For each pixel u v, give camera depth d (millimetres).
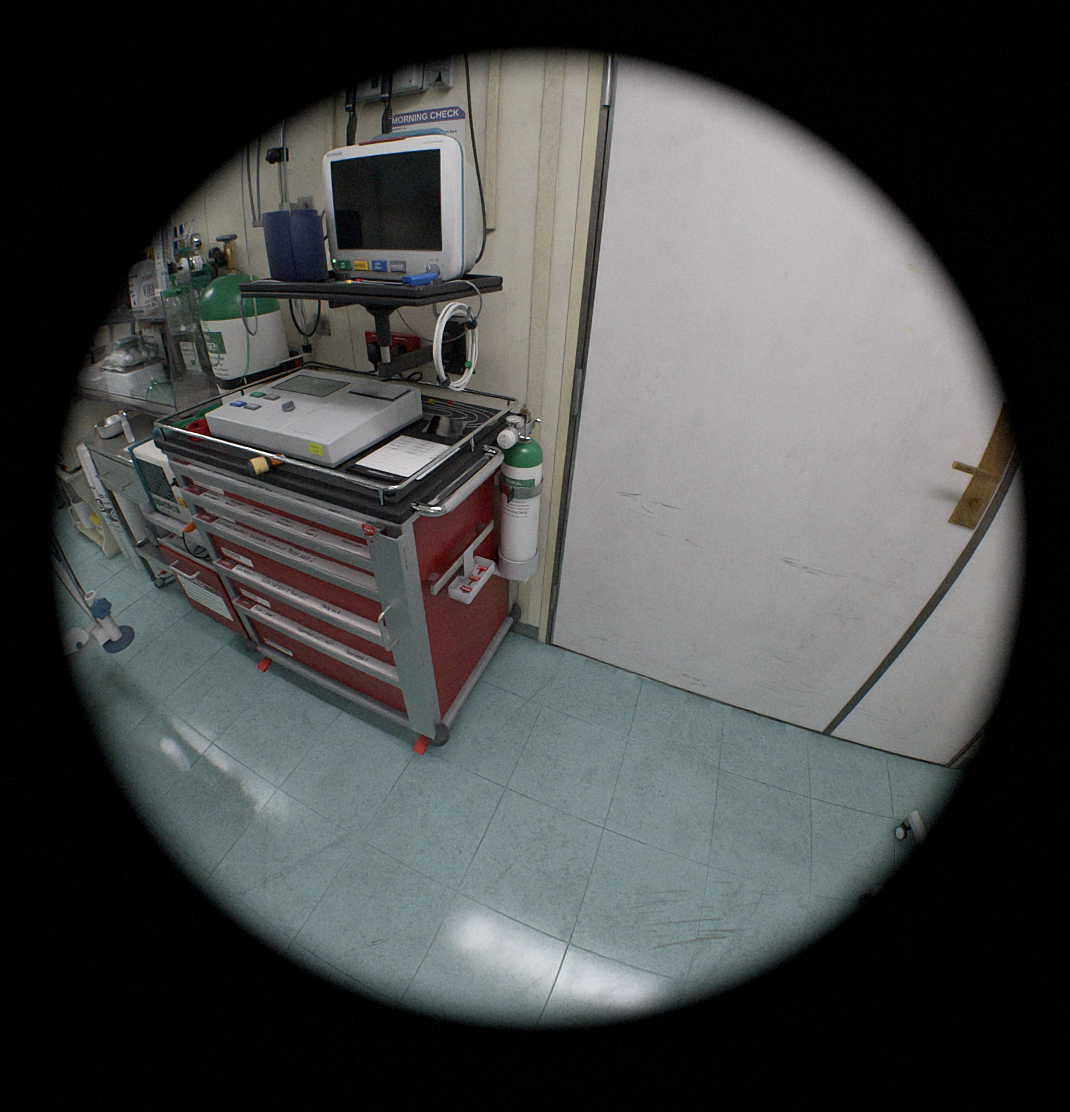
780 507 1013
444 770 1210
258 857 958
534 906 944
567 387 1049
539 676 1498
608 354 975
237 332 1064
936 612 983
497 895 960
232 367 1111
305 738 1246
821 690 1257
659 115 682
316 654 1191
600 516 1222
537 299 956
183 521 1142
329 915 879
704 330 872
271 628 1225
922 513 882
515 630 1642
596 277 893
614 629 1446
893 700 1172
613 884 992
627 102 686
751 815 1137
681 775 1235
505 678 1483
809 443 910
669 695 1465
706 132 672
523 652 1579
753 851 1056
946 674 1056
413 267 730
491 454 923
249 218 1097
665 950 867
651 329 911
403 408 931
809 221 692
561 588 1435
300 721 1290
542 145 775
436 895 948
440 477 803
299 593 1019
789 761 1273
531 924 911
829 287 740
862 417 837
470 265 775
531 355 1034
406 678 972
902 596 1001
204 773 1111
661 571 1246
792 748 1310
